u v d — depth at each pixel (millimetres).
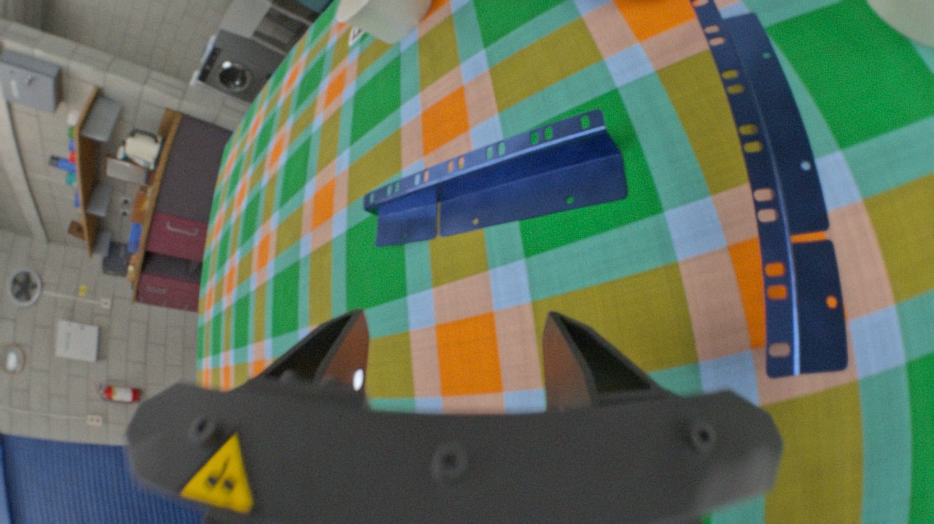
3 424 1415
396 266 265
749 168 107
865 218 89
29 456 1595
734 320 124
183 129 1470
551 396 109
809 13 104
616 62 179
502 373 192
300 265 372
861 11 83
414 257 254
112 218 2228
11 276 1817
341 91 401
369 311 276
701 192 141
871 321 83
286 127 512
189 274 2192
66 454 1942
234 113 1636
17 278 1904
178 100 1394
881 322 79
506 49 236
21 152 1196
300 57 575
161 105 1383
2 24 556
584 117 188
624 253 162
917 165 71
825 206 101
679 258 144
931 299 64
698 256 139
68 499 1759
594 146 165
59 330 2137
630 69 172
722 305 128
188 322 3454
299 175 425
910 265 72
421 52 306
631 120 169
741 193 129
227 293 562
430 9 316
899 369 70
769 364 93
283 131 517
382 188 250
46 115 1083
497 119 229
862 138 90
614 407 51
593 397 76
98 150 1498
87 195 1613
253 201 545
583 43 195
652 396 87
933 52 57
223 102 1592
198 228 1494
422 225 250
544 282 187
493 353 198
